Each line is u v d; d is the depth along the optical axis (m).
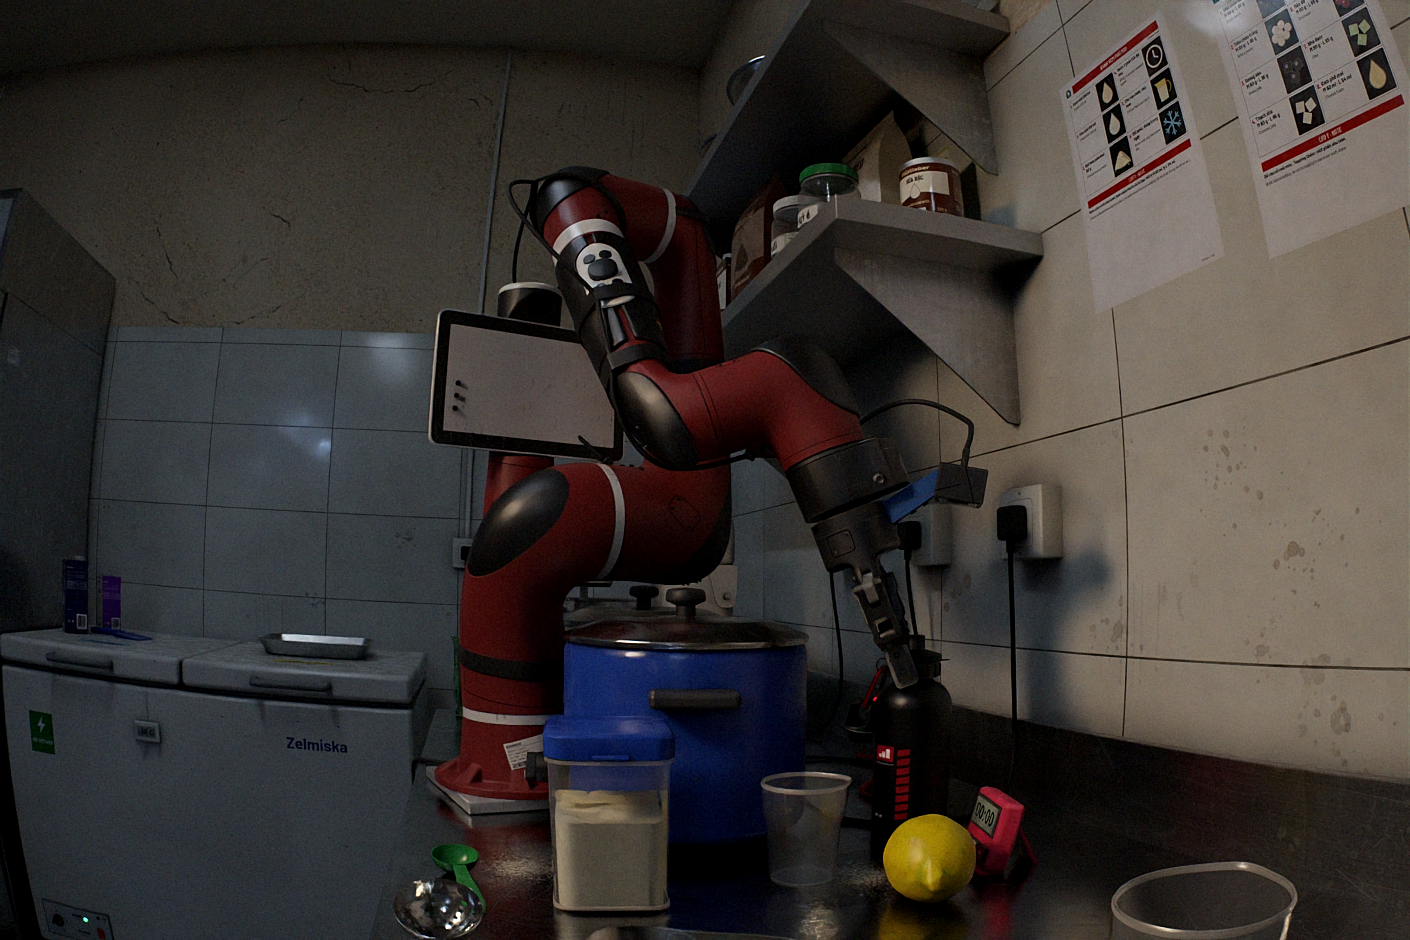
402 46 2.595
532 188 1.043
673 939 0.295
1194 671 0.714
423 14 2.444
